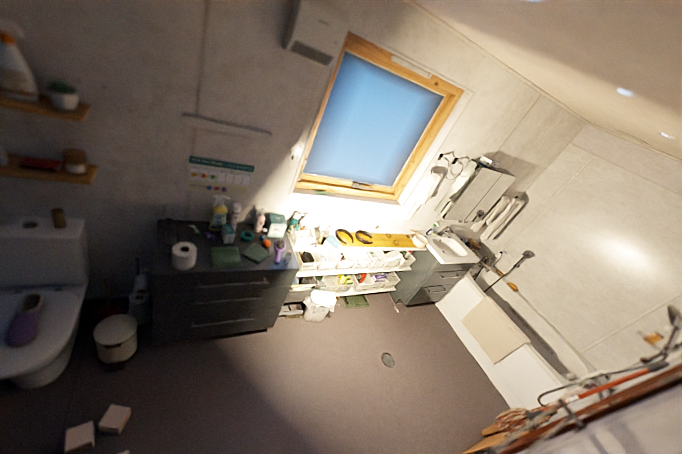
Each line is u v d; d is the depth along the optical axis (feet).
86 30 3.366
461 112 6.510
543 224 9.737
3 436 4.241
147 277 5.056
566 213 9.186
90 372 5.229
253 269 5.301
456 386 8.195
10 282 4.568
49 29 3.248
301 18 3.811
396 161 7.403
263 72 4.392
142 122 4.221
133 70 3.778
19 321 4.059
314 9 3.802
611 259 8.200
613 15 2.032
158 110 4.196
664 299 7.291
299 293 7.535
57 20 3.226
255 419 5.647
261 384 6.202
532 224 10.033
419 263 9.093
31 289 4.774
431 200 8.347
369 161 7.046
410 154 7.426
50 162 3.939
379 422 6.549
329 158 6.519
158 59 3.801
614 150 8.258
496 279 10.715
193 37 3.787
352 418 6.384
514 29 3.401
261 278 5.561
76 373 5.140
